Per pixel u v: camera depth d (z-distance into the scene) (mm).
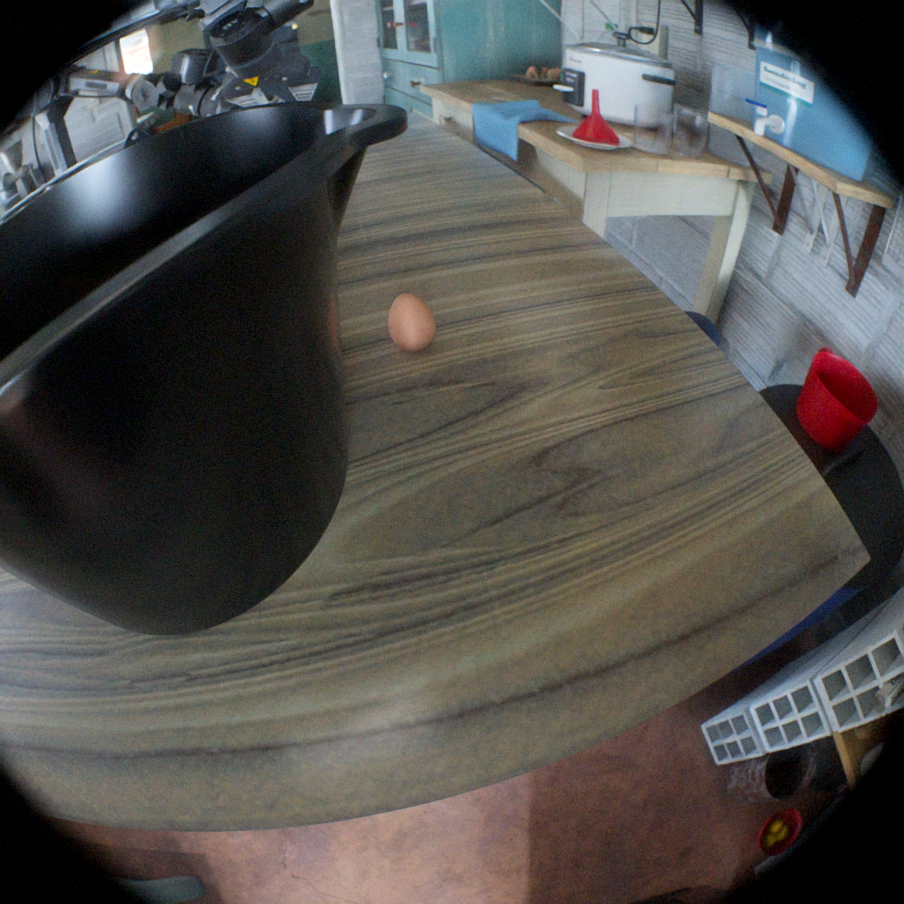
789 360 891
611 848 705
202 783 231
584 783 817
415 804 229
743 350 1047
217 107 528
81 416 126
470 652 290
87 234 322
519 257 570
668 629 285
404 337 436
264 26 334
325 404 271
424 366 451
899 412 595
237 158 310
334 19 1566
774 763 742
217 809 220
